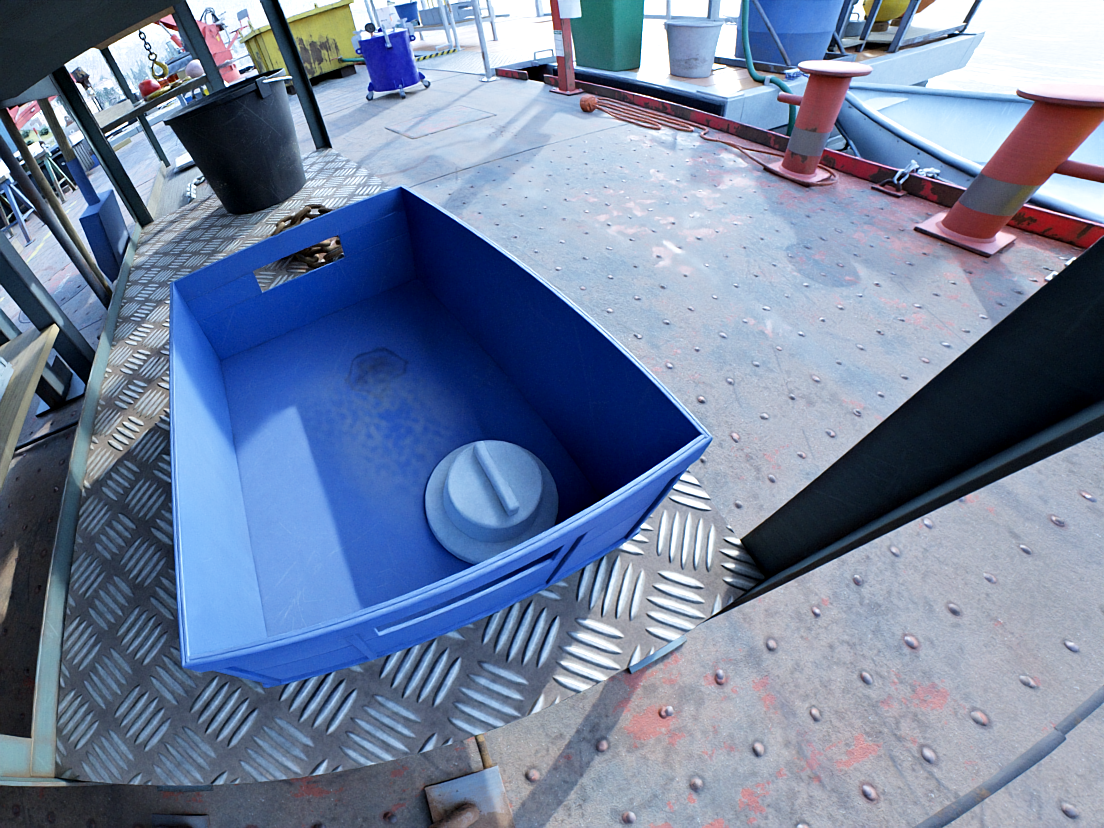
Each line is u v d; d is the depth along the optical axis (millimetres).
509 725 297
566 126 1086
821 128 383
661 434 166
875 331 258
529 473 259
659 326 499
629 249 629
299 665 223
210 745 249
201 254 849
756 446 313
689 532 197
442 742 197
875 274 288
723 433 351
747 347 388
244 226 866
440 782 284
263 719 252
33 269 2370
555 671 194
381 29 1794
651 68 1270
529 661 207
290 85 3236
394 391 405
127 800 368
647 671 257
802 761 122
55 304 798
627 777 203
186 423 323
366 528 322
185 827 322
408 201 422
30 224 4129
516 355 325
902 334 228
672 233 597
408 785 296
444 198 1022
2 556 762
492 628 234
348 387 433
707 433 132
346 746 219
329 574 308
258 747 238
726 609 158
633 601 194
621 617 192
